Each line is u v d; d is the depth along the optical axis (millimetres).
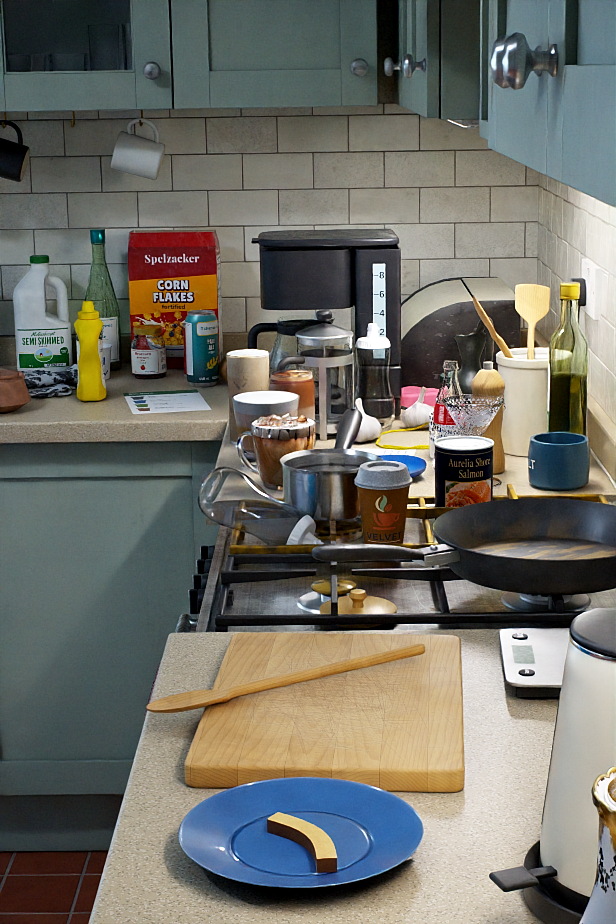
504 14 1367
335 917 1247
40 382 3301
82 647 3189
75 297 3631
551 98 1042
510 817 1408
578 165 935
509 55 1008
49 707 3218
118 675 3201
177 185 3573
